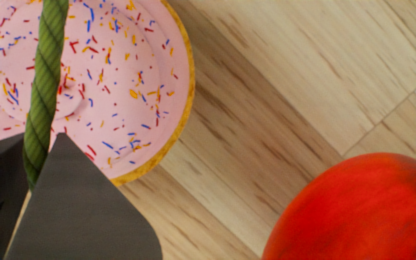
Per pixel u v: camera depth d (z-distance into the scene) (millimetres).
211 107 214
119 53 155
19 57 153
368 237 164
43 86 131
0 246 130
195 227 225
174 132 183
